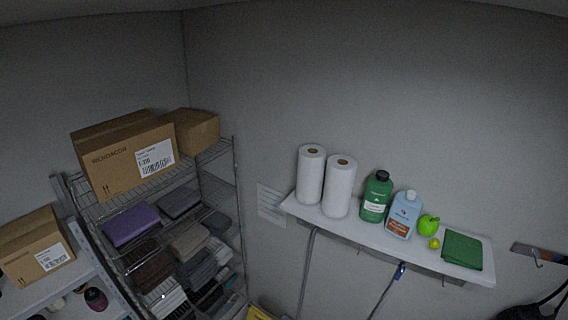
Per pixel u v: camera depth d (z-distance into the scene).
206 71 1.325
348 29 0.797
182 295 1.262
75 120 0.954
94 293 0.810
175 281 1.247
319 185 0.924
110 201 1.164
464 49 0.585
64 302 0.793
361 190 0.954
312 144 0.964
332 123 0.951
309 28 0.886
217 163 1.530
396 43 0.712
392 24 0.701
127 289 0.850
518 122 0.526
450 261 0.596
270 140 1.186
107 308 0.834
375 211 0.799
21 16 0.536
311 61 0.926
